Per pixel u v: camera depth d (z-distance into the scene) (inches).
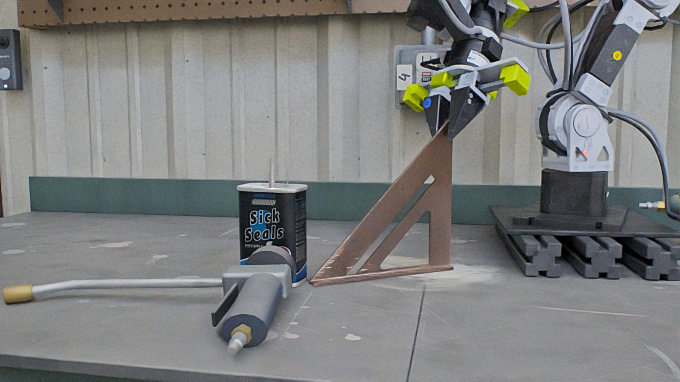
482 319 21.98
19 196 50.65
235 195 44.32
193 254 32.54
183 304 23.81
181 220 43.34
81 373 18.36
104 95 48.11
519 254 29.53
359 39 43.82
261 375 17.27
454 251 33.16
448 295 24.96
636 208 39.22
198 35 45.87
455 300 24.27
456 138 43.34
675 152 40.32
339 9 41.19
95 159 48.69
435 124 28.77
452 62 29.36
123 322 21.70
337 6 41.19
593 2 38.13
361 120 44.47
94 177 46.38
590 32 30.60
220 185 44.45
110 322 21.70
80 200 46.78
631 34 30.84
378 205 27.40
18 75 47.67
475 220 41.27
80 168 49.26
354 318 22.13
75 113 48.78
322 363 18.07
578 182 31.07
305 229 26.89
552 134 31.30
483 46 29.14
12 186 50.67
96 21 44.64
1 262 30.72
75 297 24.72
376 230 27.48
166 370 17.79
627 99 40.71
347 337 20.17
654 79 40.43
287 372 17.44
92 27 47.43
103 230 39.51
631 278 27.46
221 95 46.27
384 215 27.55
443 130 28.30
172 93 46.04
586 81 30.52
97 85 48.04
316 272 26.67
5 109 49.88
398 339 20.02
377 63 43.78
